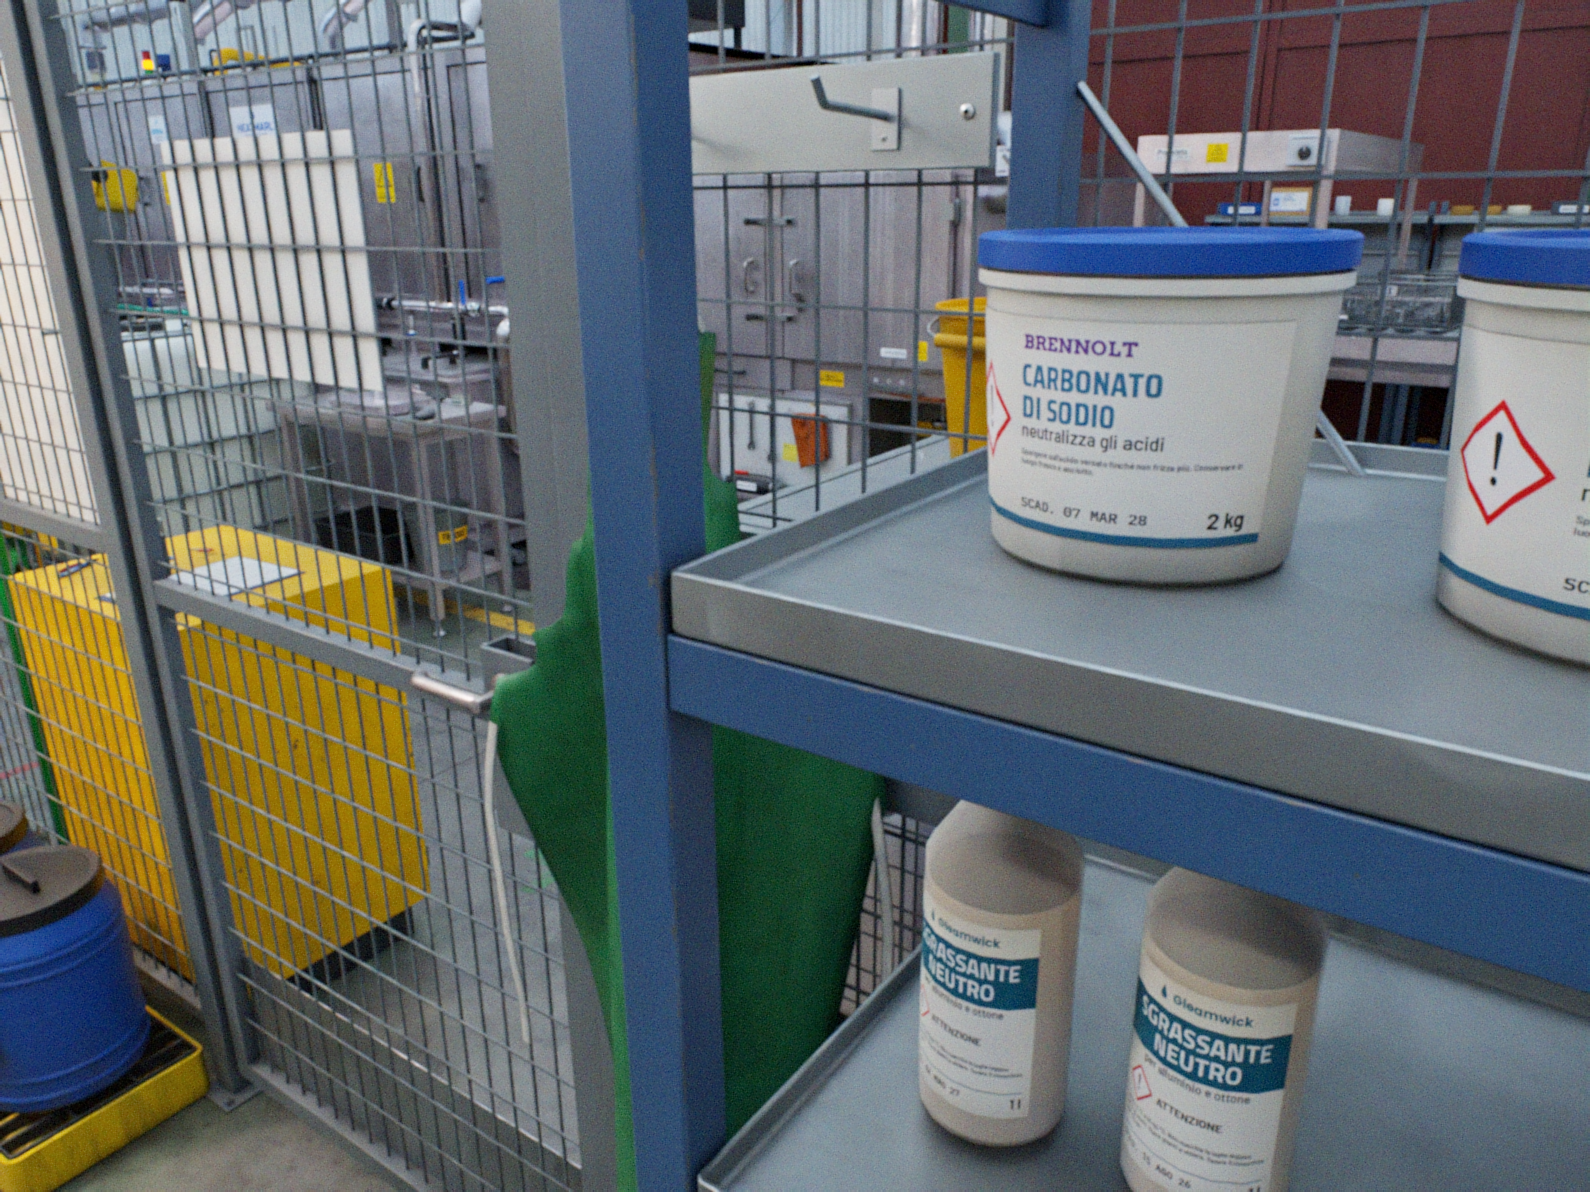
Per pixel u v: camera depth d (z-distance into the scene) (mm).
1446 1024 748
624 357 483
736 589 484
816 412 1051
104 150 7462
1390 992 778
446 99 5539
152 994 2534
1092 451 515
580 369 1167
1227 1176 575
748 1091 1210
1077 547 536
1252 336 484
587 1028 1487
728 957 1152
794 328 4710
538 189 1134
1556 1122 668
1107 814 411
